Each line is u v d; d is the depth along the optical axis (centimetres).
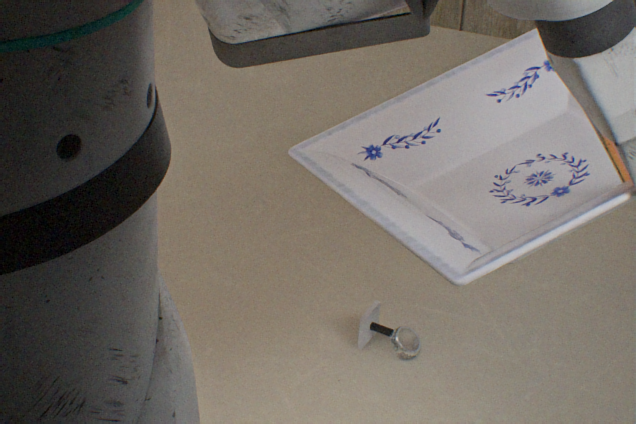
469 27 171.9
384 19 73.3
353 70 163.7
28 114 43.5
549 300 131.4
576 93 90.3
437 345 125.7
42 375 48.3
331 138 112.5
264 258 134.7
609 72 86.6
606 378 123.2
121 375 50.3
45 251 45.9
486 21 170.9
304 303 129.5
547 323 128.7
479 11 170.5
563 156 108.3
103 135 45.5
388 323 127.8
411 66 165.0
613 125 86.6
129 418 51.5
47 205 45.2
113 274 48.2
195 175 145.3
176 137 150.9
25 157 44.2
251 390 120.0
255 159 148.1
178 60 163.9
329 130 113.2
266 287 131.2
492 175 108.9
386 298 130.6
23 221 45.1
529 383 122.2
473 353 125.0
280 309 128.7
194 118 154.0
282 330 126.4
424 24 74.2
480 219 104.2
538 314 129.7
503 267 135.1
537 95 114.3
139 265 49.5
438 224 99.9
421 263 135.1
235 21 72.1
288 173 146.3
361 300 130.2
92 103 44.7
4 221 45.0
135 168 47.1
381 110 113.8
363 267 134.2
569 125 111.9
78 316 47.8
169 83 159.7
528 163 108.9
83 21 43.2
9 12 41.8
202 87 159.3
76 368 48.8
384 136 112.2
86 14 43.2
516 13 84.5
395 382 121.6
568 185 104.7
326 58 165.7
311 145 112.3
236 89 159.3
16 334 47.2
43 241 45.7
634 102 86.2
